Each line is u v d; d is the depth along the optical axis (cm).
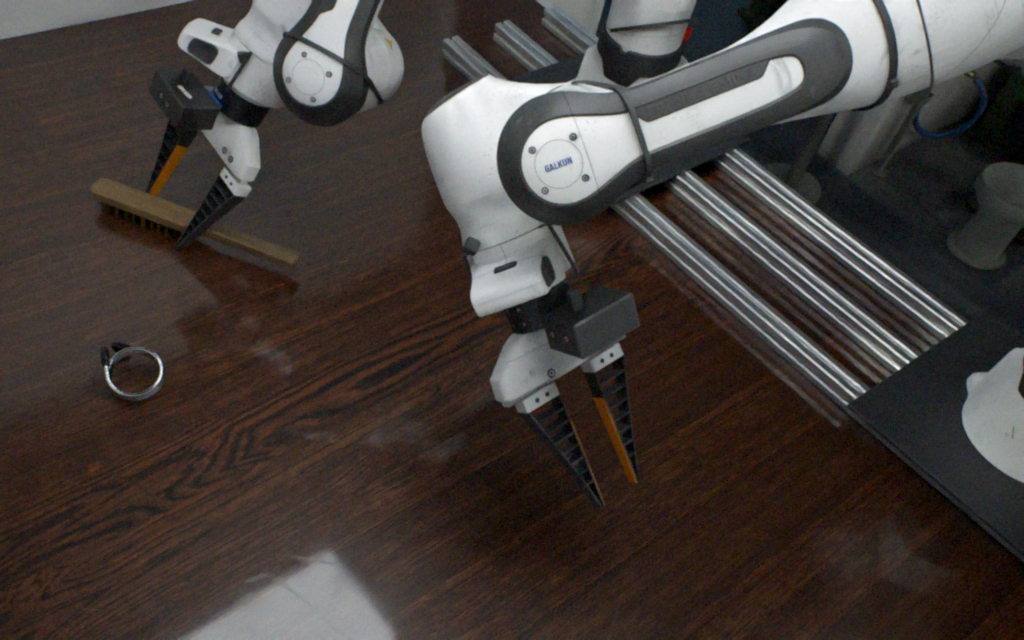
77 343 114.6
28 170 131.3
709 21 340.0
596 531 109.4
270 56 112.8
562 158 73.7
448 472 111.2
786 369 130.3
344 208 136.7
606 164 74.0
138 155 136.6
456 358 122.3
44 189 129.6
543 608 102.4
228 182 119.4
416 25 168.9
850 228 278.6
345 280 127.8
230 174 119.4
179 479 105.3
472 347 123.9
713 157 152.5
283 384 115.4
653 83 73.3
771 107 72.8
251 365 116.5
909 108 288.0
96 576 97.3
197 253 126.7
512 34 166.5
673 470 116.6
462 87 84.2
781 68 72.3
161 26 156.4
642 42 140.4
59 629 93.6
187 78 113.3
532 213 77.7
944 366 130.2
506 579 103.8
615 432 94.3
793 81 72.5
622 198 142.4
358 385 117.1
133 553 99.3
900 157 304.7
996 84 321.1
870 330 133.3
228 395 113.2
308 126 146.8
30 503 101.1
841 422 125.9
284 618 97.3
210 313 120.6
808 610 107.6
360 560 102.5
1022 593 113.8
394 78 113.9
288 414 112.8
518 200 77.4
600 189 74.7
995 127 312.9
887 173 297.1
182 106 111.0
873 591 110.5
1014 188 273.7
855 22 73.3
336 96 103.5
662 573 107.4
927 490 121.0
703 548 110.3
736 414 123.8
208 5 162.2
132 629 94.5
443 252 134.2
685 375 126.7
